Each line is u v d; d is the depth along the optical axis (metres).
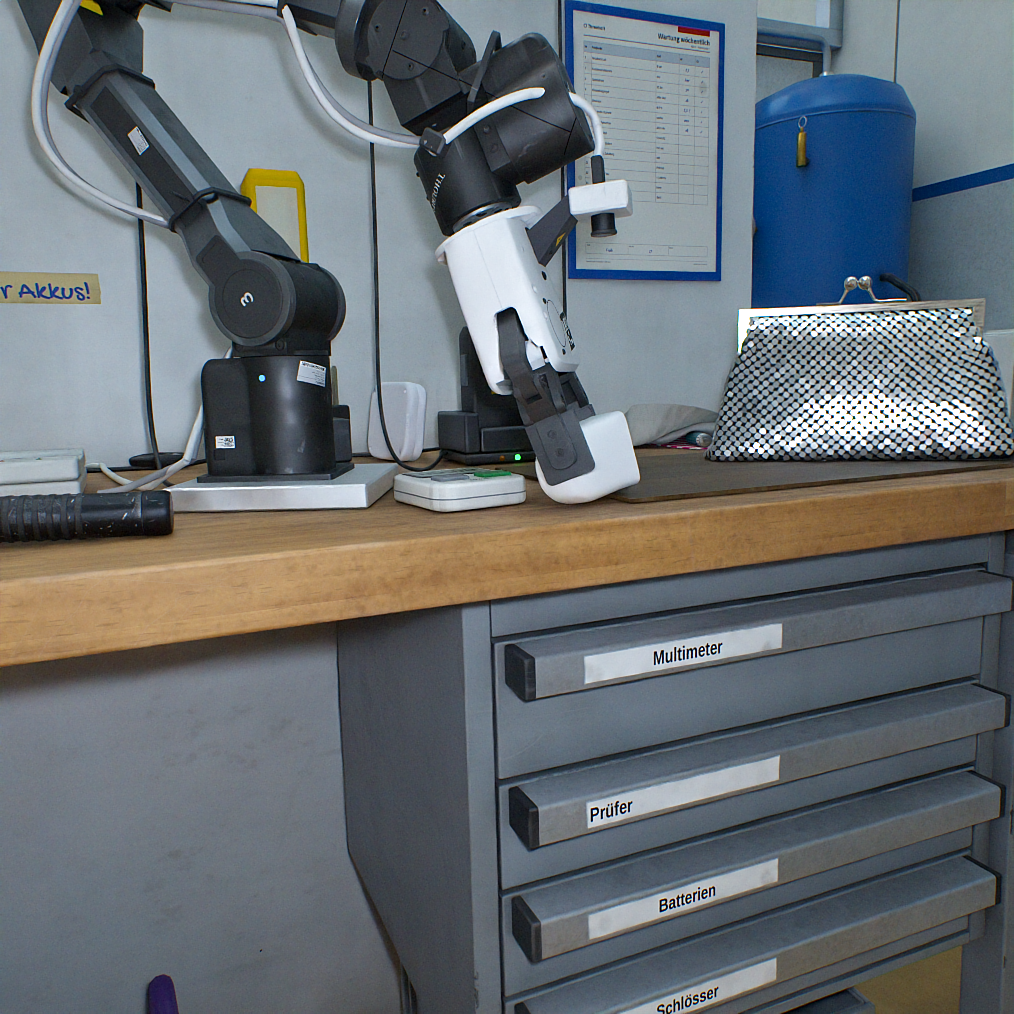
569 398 0.616
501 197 0.546
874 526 0.598
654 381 1.156
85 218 0.871
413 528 0.498
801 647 0.633
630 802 0.590
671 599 0.624
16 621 0.397
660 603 0.620
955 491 0.624
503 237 0.526
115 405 0.903
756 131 2.528
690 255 1.147
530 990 0.623
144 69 0.875
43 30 0.605
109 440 0.905
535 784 0.593
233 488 0.574
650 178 1.109
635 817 0.593
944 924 0.786
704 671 0.644
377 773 0.817
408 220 0.999
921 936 0.775
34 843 0.926
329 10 0.557
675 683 0.635
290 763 1.025
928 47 2.615
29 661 0.401
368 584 0.460
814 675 0.687
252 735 1.003
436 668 0.621
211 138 0.907
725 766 0.619
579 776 0.603
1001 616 0.768
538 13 1.029
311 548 0.448
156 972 0.994
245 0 0.560
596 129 0.538
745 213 1.179
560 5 0.881
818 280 2.455
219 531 0.505
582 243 1.083
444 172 0.544
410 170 0.993
